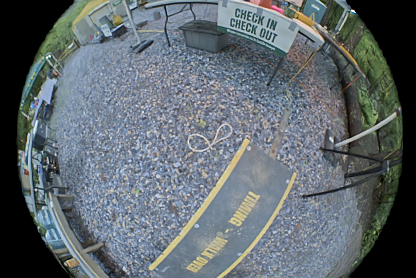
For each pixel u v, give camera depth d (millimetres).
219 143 880
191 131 918
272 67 1174
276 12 386
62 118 1033
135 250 611
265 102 1014
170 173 836
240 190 792
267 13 405
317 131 937
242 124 940
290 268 521
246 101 1014
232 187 799
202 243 672
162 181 818
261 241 667
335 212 665
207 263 610
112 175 813
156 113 980
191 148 876
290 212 728
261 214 734
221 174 831
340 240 483
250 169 834
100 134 920
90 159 842
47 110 888
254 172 827
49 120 1078
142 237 669
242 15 515
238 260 616
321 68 1323
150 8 2894
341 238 490
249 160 853
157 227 713
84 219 626
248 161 851
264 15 432
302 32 378
